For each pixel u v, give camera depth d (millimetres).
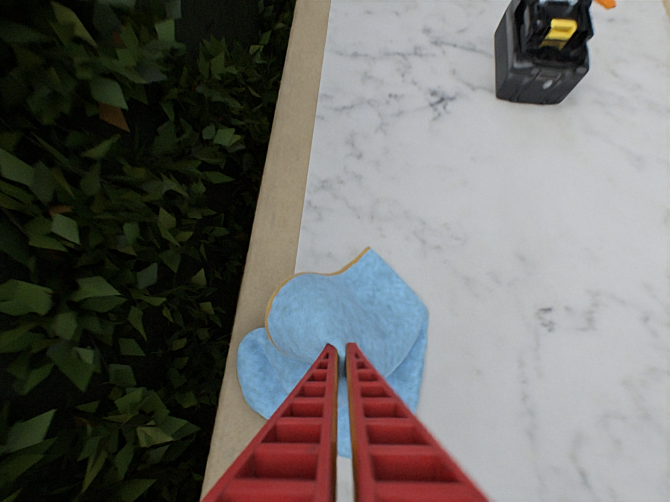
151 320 528
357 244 282
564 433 223
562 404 230
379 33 377
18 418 317
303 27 388
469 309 257
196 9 593
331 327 145
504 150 309
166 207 464
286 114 340
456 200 293
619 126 313
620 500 208
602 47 351
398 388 227
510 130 318
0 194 250
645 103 321
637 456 216
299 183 309
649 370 235
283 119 338
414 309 235
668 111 316
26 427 289
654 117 314
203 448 639
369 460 61
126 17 337
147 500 526
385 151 316
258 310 266
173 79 428
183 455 604
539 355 242
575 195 288
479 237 279
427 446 65
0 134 246
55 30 229
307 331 154
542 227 279
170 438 326
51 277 340
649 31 356
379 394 96
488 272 267
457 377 240
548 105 326
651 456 216
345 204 297
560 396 232
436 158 310
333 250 281
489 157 307
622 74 336
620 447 219
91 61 265
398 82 348
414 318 228
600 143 307
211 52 533
